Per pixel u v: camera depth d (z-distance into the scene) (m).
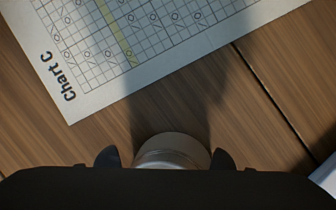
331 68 0.252
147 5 0.256
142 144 0.283
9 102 0.289
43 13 0.267
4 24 0.274
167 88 0.270
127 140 0.283
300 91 0.258
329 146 0.265
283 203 0.050
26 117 0.290
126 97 0.275
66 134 0.289
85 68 0.273
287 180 0.059
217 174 0.061
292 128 0.271
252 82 0.261
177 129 0.276
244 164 0.276
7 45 0.278
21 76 0.282
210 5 0.251
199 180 0.058
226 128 0.271
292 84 0.258
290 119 0.264
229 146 0.274
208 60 0.261
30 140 0.294
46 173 0.059
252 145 0.272
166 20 0.257
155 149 0.249
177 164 0.230
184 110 0.272
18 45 0.277
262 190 0.055
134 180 0.057
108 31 0.264
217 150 0.237
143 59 0.266
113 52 0.267
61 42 0.271
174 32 0.258
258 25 0.250
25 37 0.273
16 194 0.051
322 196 0.054
